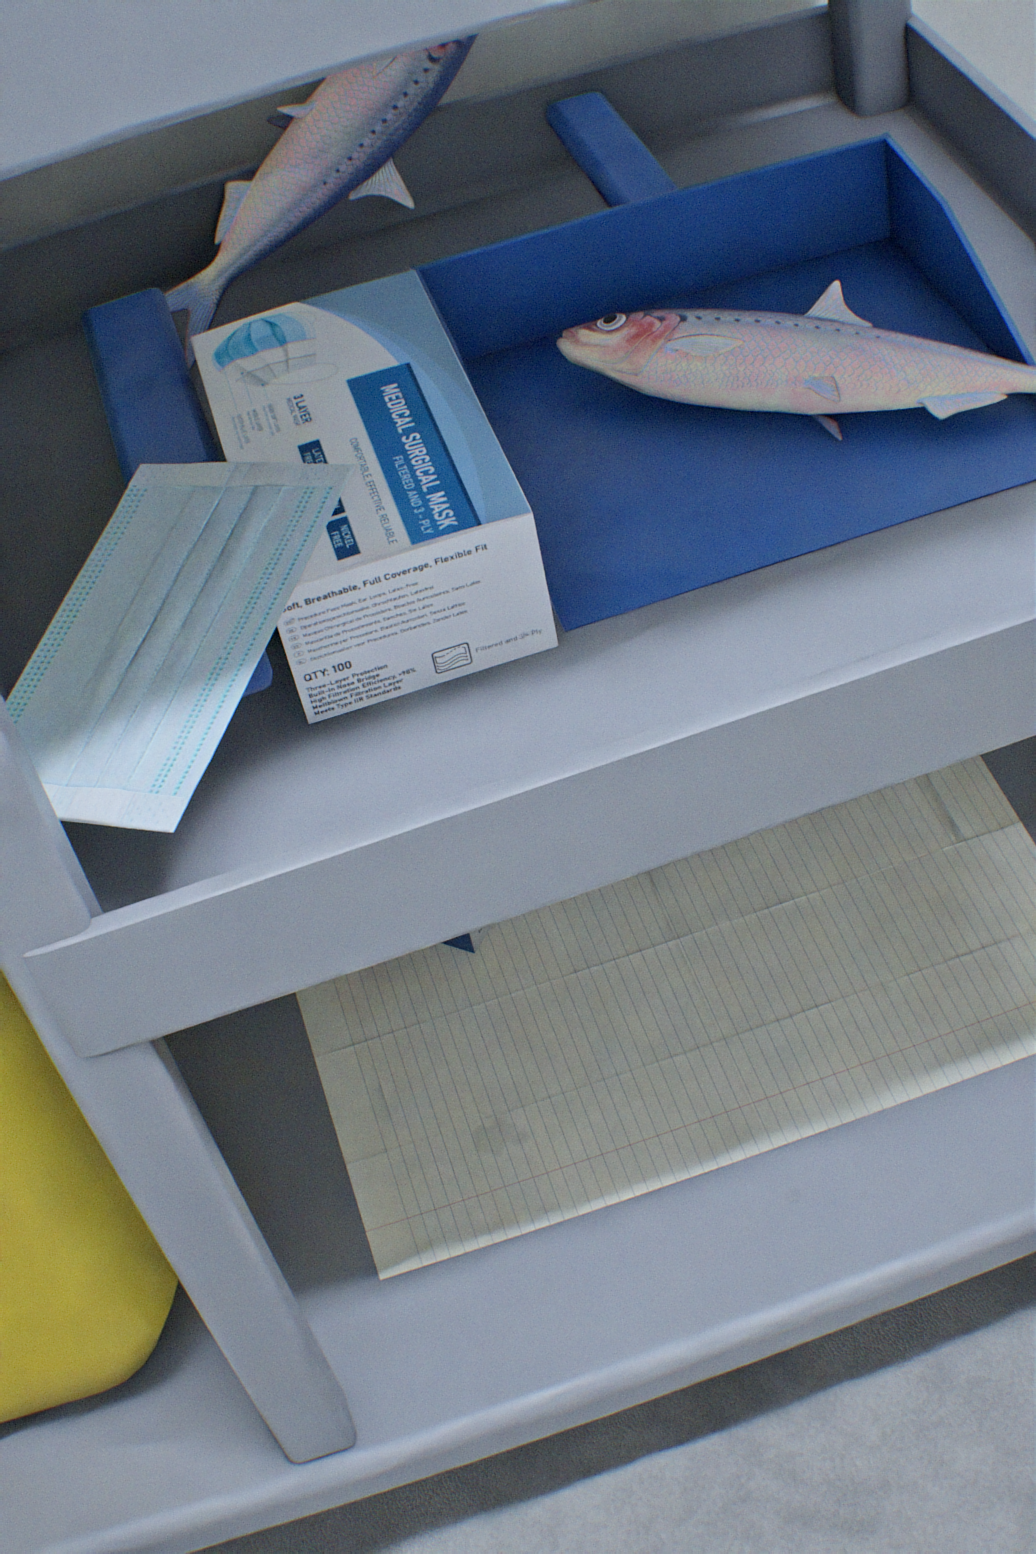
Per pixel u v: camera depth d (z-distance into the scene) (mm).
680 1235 1031
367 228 1034
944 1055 1079
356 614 767
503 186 1041
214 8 469
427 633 784
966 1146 1040
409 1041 1137
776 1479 1096
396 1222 1060
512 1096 1103
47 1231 857
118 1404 1008
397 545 754
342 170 976
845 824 1195
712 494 849
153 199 989
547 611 793
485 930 1176
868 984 1117
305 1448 959
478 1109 1100
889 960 1126
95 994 692
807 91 1057
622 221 909
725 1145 1063
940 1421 1104
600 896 1187
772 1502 1087
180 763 704
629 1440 1126
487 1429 978
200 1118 797
